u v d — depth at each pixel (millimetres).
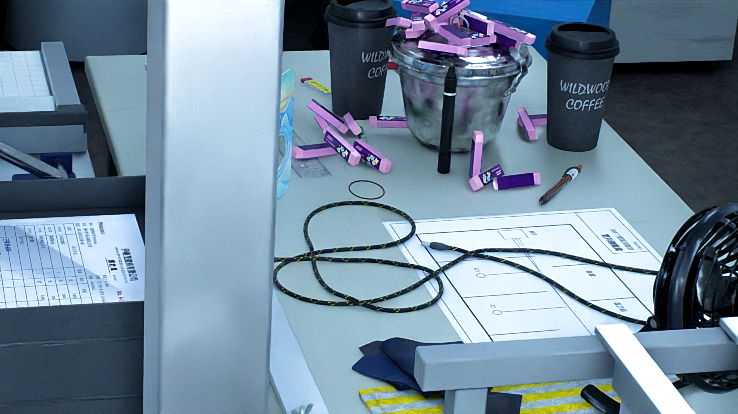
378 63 2507
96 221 1682
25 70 2588
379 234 2197
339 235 2188
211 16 762
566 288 2091
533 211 2285
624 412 1372
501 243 2193
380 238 2187
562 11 3686
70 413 1503
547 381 1371
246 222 802
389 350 1887
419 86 2392
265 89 780
